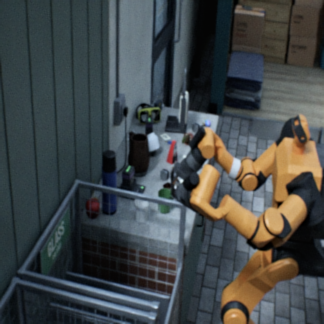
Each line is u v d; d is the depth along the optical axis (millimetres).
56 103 1996
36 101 1808
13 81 1617
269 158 2264
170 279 2404
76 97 2216
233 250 3661
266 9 6841
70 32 2069
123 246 2401
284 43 6948
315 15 6739
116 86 2808
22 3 1625
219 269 3487
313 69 6956
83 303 1683
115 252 2425
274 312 3182
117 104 2792
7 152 1637
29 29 1688
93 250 2453
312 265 2140
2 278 1691
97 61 2464
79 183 2262
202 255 3594
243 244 3726
